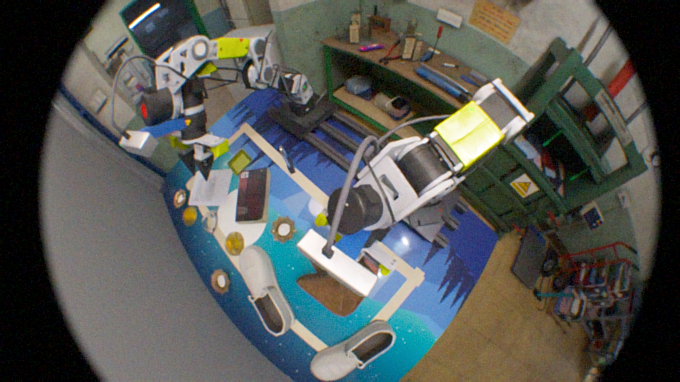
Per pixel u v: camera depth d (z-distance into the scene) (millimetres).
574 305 674
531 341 897
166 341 172
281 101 694
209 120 1837
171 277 338
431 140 218
